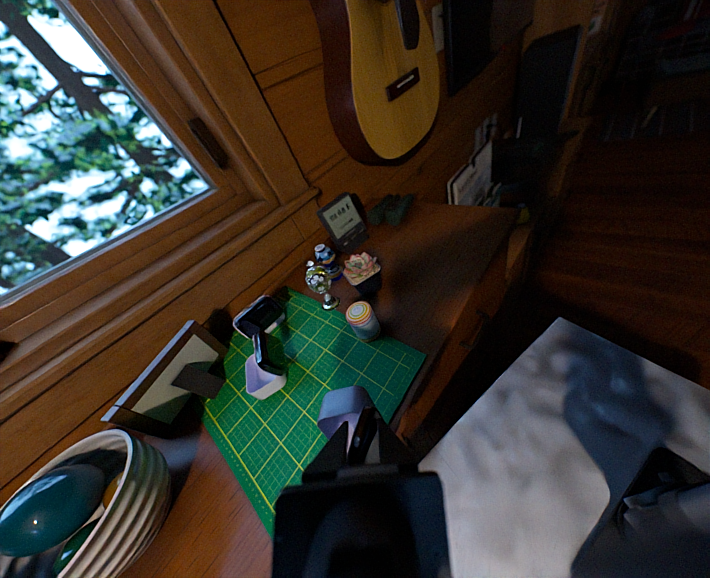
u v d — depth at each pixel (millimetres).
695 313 1210
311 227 730
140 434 496
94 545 288
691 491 186
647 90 2226
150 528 346
